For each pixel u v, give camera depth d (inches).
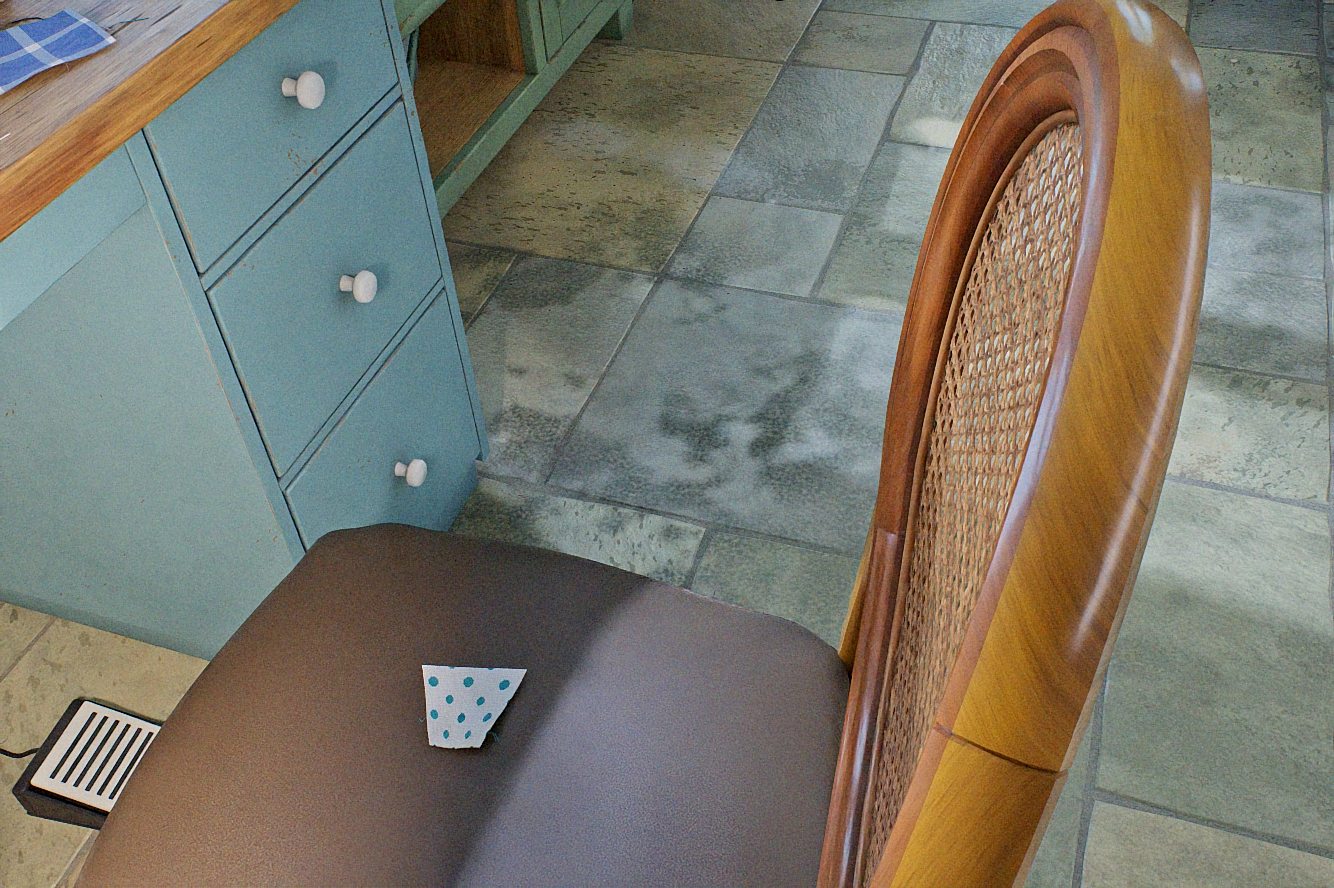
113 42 34.23
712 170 83.80
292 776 30.39
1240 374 66.10
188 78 34.69
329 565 35.74
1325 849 46.91
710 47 96.69
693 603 34.20
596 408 67.19
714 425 65.67
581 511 61.75
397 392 52.10
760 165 83.90
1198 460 61.74
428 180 51.32
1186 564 57.06
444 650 32.95
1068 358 11.77
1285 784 48.85
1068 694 11.07
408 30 66.57
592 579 34.91
